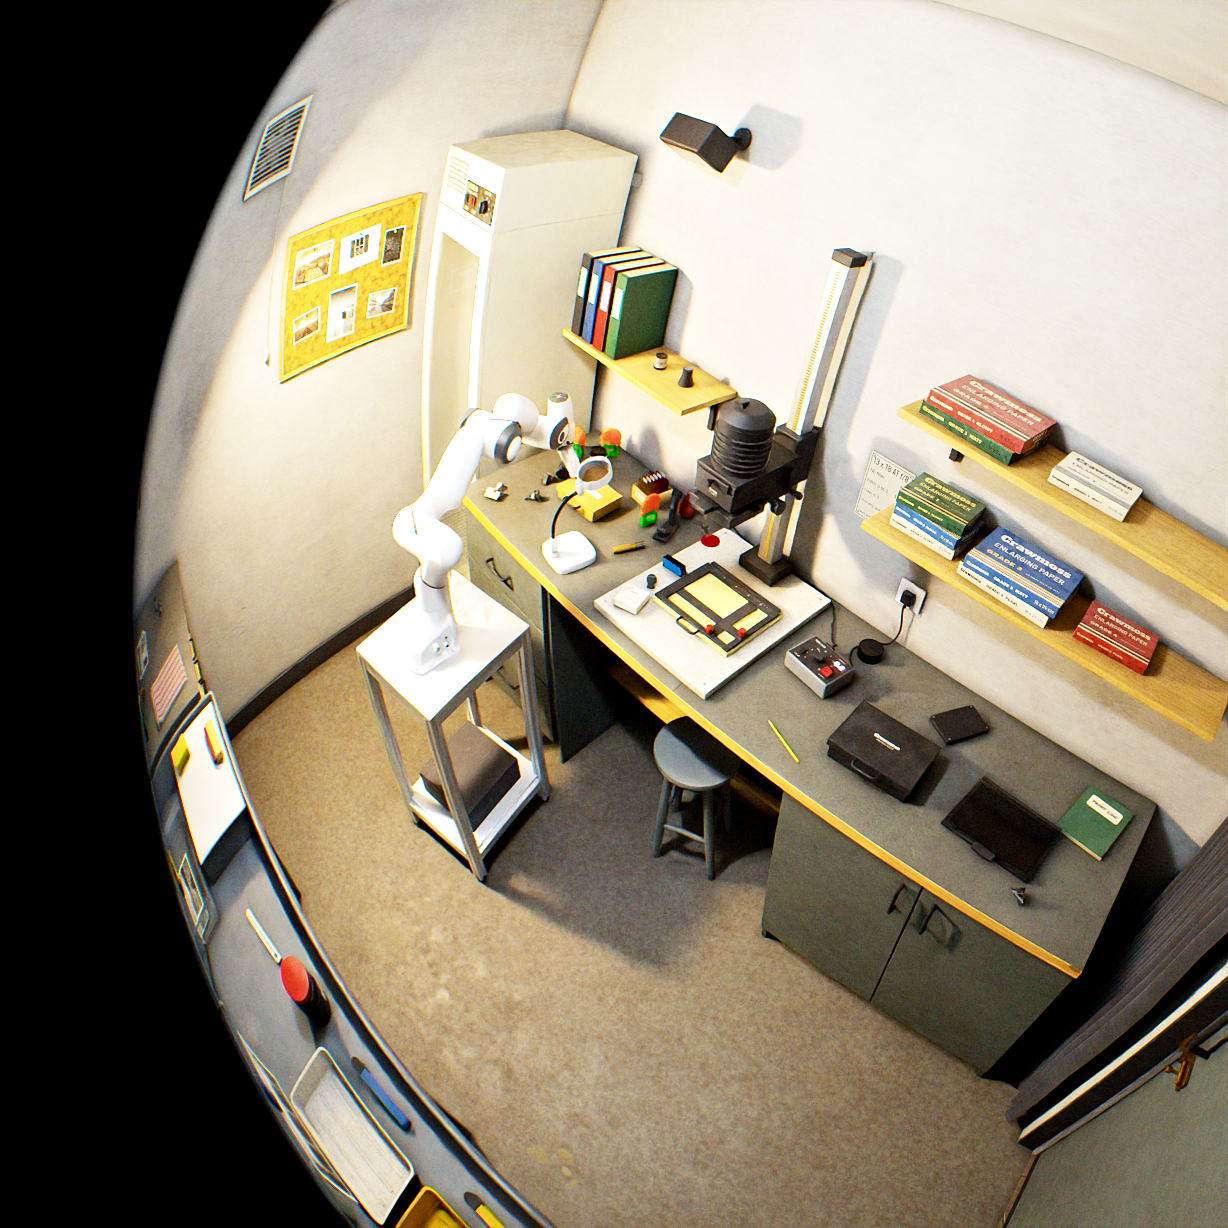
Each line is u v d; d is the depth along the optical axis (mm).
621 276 1798
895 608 2255
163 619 601
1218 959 1517
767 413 1733
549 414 1857
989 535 1934
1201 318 1651
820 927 2027
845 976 2116
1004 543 1936
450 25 1068
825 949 2079
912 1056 2146
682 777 1988
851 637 2226
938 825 1857
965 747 2103
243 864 680
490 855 1859
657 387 1934
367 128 1016
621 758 2436
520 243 1605
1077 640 1876
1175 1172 1152
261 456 1189
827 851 1835
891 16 1507
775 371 2040
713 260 1946
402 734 1911
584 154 1685
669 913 2109
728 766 2101
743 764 2353
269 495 1290
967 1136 2000
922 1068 2128
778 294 1933
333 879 1353
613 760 2411
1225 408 1723
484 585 1987
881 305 1860
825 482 2145
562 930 1844
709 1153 1578
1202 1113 1239
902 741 1928
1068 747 2273
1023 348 1803
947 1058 2194
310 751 1556
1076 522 1957
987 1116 2084
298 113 583
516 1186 1121
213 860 545
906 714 2096
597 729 2419
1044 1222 1529
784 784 1749
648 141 1832
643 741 2543
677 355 2115
